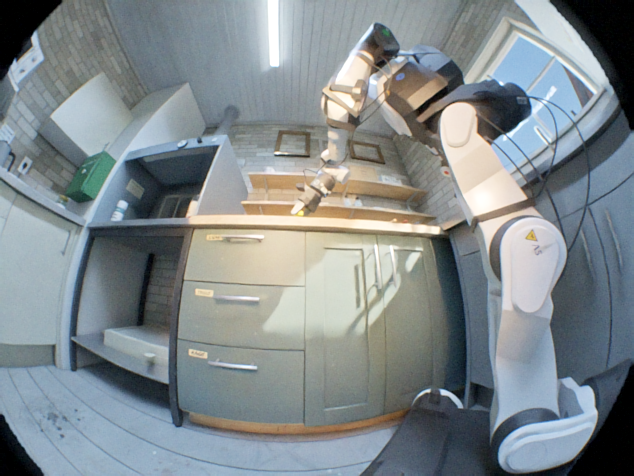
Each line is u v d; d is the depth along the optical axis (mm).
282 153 1518
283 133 1662
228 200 948
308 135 1665
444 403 291
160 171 979
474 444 132
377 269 554
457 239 589
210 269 546
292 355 477
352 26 725
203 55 879
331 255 610
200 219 566
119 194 728
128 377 508
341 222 606
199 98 1307
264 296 534
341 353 496
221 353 456
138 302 924
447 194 1110
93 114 474
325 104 384
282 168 1489
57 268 352
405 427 263
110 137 691
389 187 1312
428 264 624
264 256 580
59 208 341
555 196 178
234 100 1419
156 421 323
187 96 1165
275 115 1658
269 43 887
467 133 217
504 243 163
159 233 587
